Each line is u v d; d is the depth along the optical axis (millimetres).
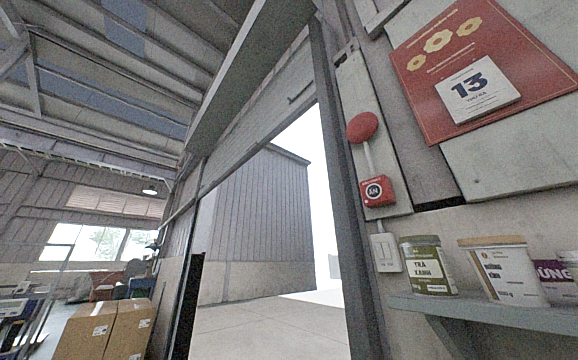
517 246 313
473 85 540
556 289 337
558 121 419
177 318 2207
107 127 8547
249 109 2160
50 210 8621
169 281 3098
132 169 5784
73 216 9025
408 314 555
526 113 460
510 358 401
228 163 2123
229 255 7554
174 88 7663
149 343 2915
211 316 4940
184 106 8527
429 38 700
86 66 6717
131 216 10351
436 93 628
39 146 4750
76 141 5183
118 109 8050
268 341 3288
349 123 827
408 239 429
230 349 2990
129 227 10245
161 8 4893
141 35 5488
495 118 497
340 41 1461
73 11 5177
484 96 514
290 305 6181
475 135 524
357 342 573
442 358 477
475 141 521
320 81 1114
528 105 457
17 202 7997
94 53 6422
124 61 6619
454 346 371
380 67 891
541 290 293
